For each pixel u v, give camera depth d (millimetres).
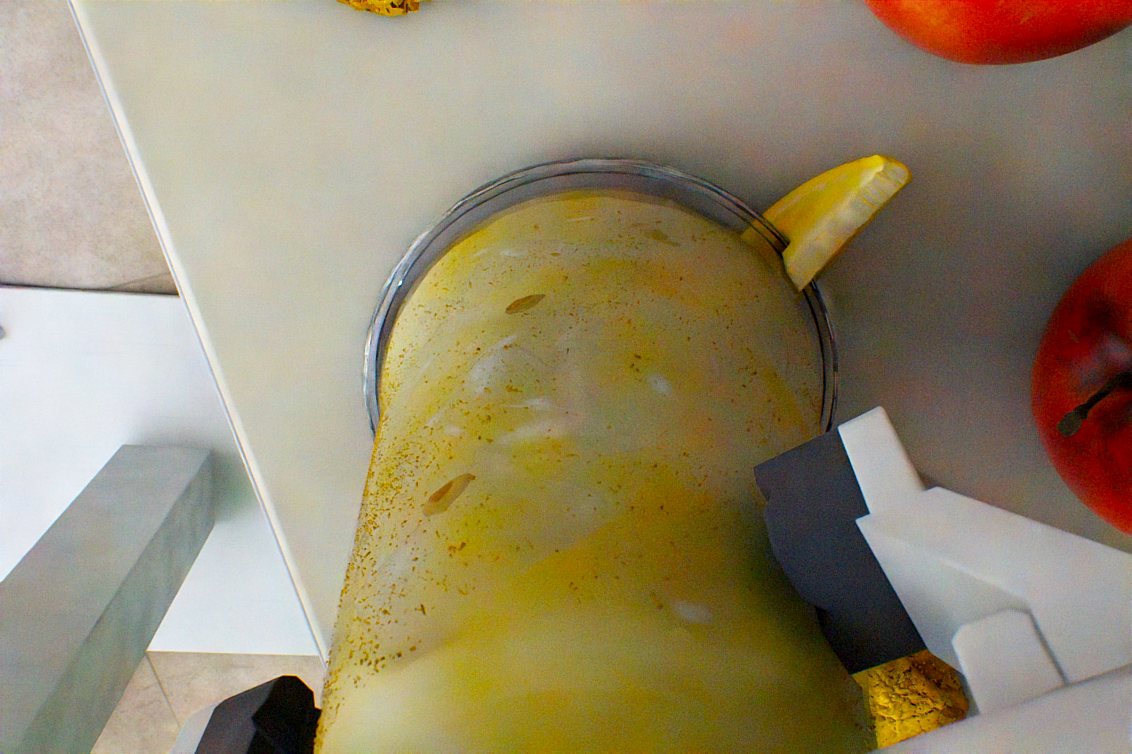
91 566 869
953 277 209
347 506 216
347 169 193
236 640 1210
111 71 185
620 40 189
